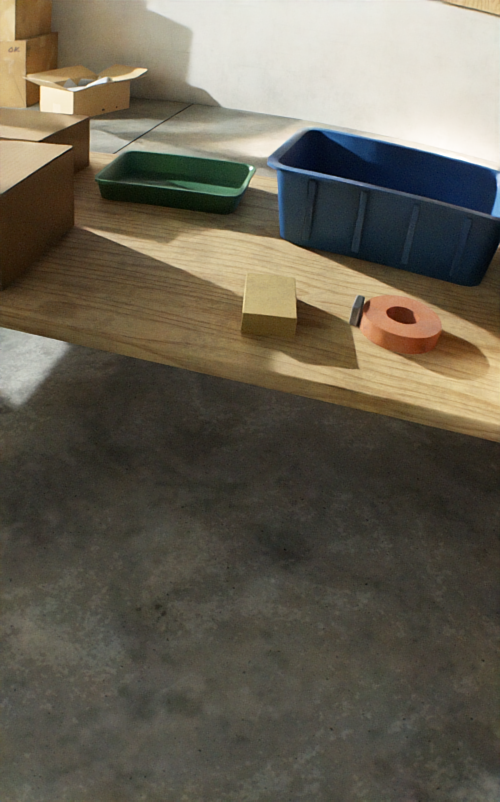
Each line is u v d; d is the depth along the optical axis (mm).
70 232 992
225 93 2588
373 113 2487
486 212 1098
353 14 2257
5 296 828
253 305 800
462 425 723
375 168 1134
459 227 905
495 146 2424
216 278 908
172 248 971
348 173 1153
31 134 1073
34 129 1099
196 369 773
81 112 2340
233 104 2610
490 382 774
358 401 741
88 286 863
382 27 2260
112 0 2428
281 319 788
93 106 2371
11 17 2241
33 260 904
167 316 820
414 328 805
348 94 2466
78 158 1194
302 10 2297
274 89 2529
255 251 987
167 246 975
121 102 2472
